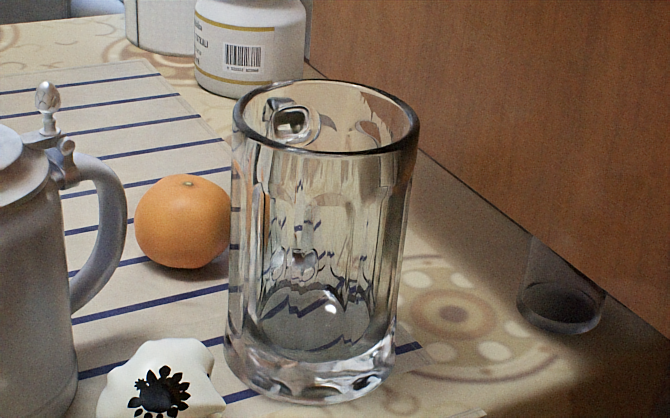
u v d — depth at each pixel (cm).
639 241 42.7
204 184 58.2
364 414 48.6
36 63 85.9
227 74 80.9
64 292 44.9
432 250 63.4
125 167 70.0
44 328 43.6
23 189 40.9
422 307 57.7
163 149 73.0
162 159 71.5
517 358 53.6
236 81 81.0
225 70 80.8
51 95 43.6
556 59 45.3
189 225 56.2
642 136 41.5
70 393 47.1
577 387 53.3
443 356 53.6
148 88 82.7
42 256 42.1
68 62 86.7
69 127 75.0
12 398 43.6
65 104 78.7
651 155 41.2
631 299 43.8
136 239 58.1
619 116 42.4
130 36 91.7
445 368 52.6
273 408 48.9
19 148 42.0
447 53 52.9
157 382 43.4
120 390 43.3
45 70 84.5
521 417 51.9
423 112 56.1
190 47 89.2
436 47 53.7
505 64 48.7
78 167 45.7
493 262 62.6
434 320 56.6
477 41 50.4
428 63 54.7
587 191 45.1
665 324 42.3
